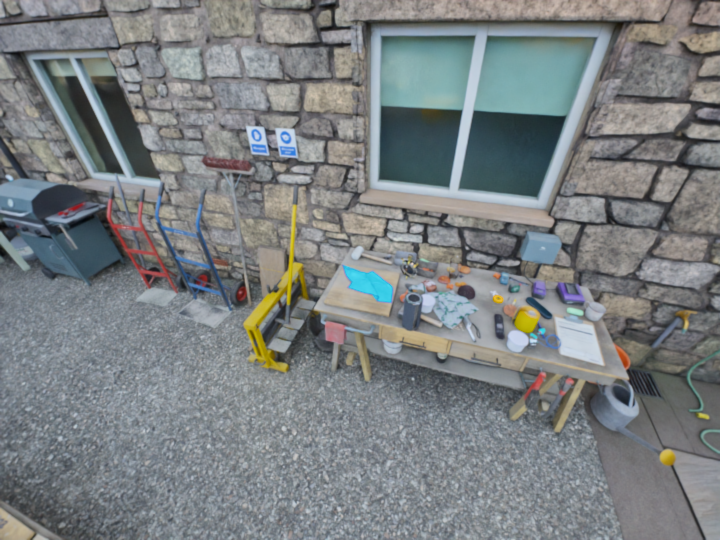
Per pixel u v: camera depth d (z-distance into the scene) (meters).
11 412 2.107
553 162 1.869
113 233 3.538
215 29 1.868
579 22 1.467
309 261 2.845
